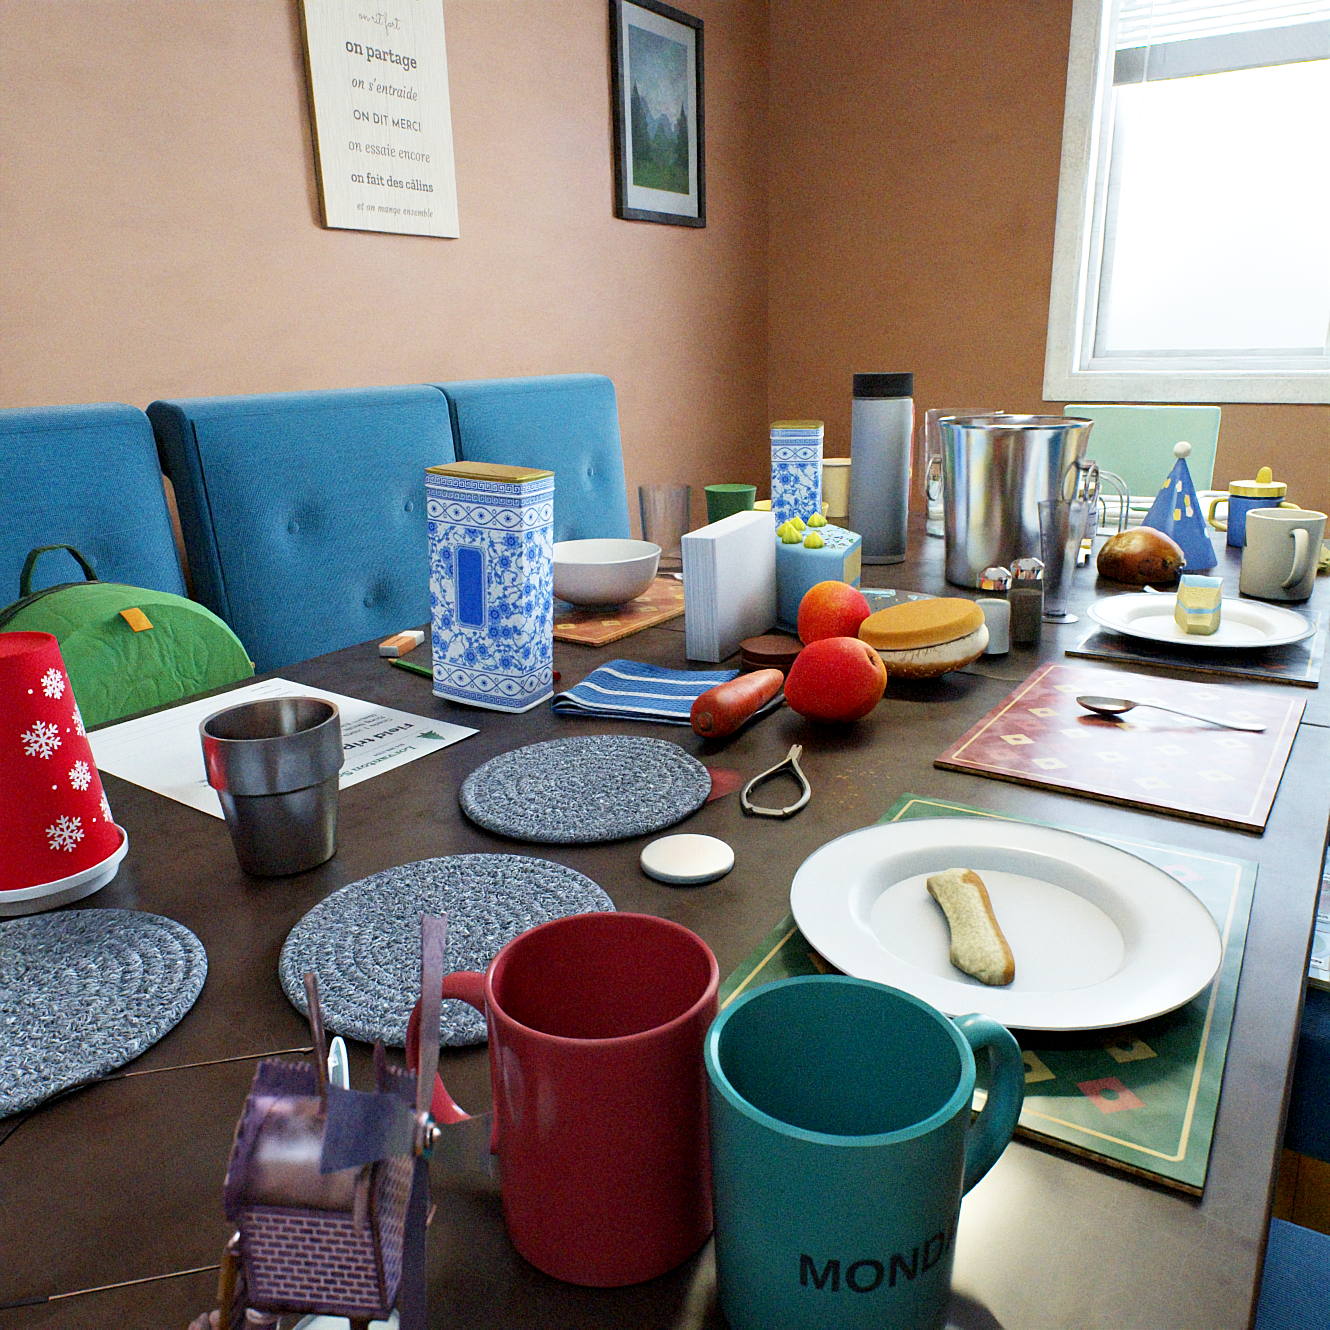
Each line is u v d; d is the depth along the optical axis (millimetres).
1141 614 1144
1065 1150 417
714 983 361
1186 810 696
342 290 1828
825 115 2825
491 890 610
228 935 584
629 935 408
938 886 581
